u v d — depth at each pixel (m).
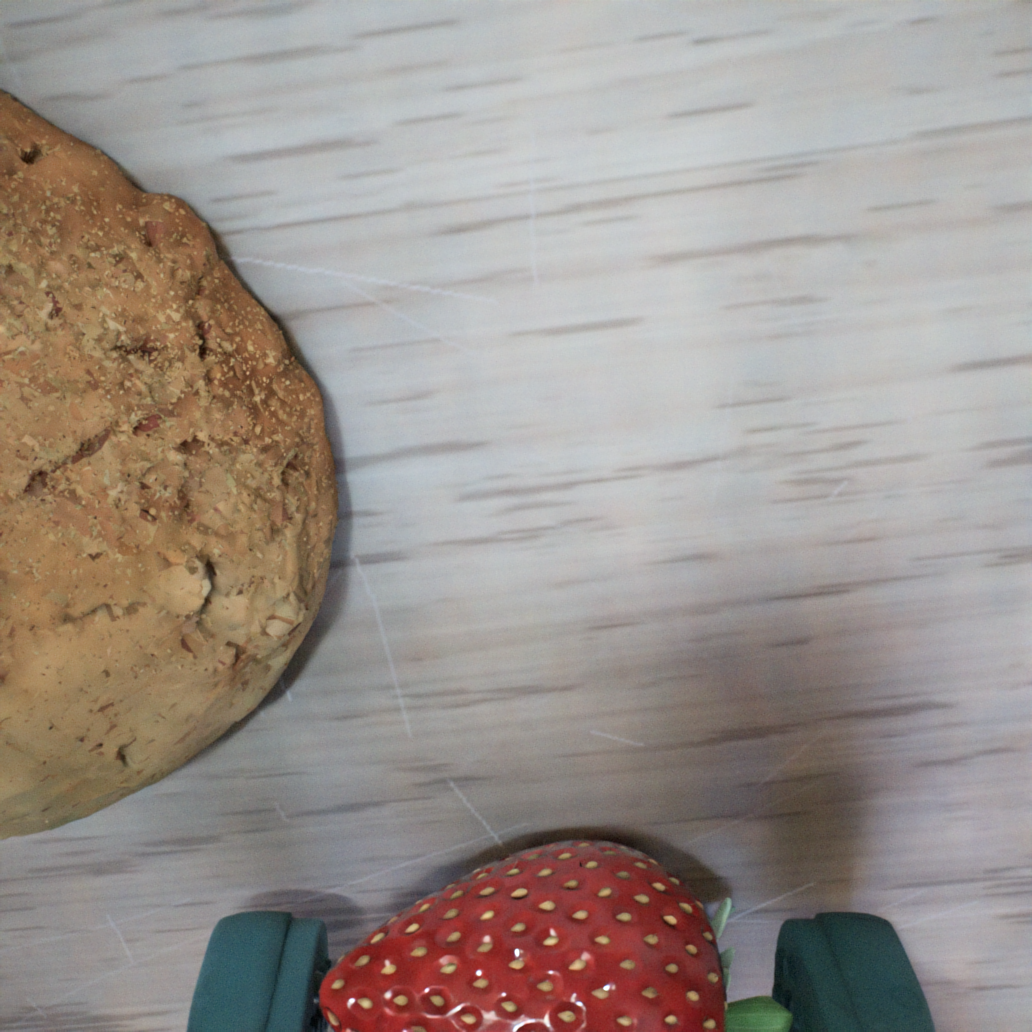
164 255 0.114
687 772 0.156
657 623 0.144
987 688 0.148
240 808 0.160
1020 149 0.116
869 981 0.146
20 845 0.164
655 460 0.133
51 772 0.127
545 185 0.118
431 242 0.121
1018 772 0.155
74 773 0.129
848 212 0.119
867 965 0.149
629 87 0.114
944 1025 0.179
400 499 0.136
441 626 0.145
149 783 0.137
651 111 0.115
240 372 0.118
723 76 0.113
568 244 0.121
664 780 0.156
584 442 0.132
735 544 0.138
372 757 0.155
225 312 0.117
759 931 0.170
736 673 0.148
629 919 0.141
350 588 0.142
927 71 0.112
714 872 0.164
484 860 0.164
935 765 0.154
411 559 0.140
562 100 0.114
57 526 0.112
